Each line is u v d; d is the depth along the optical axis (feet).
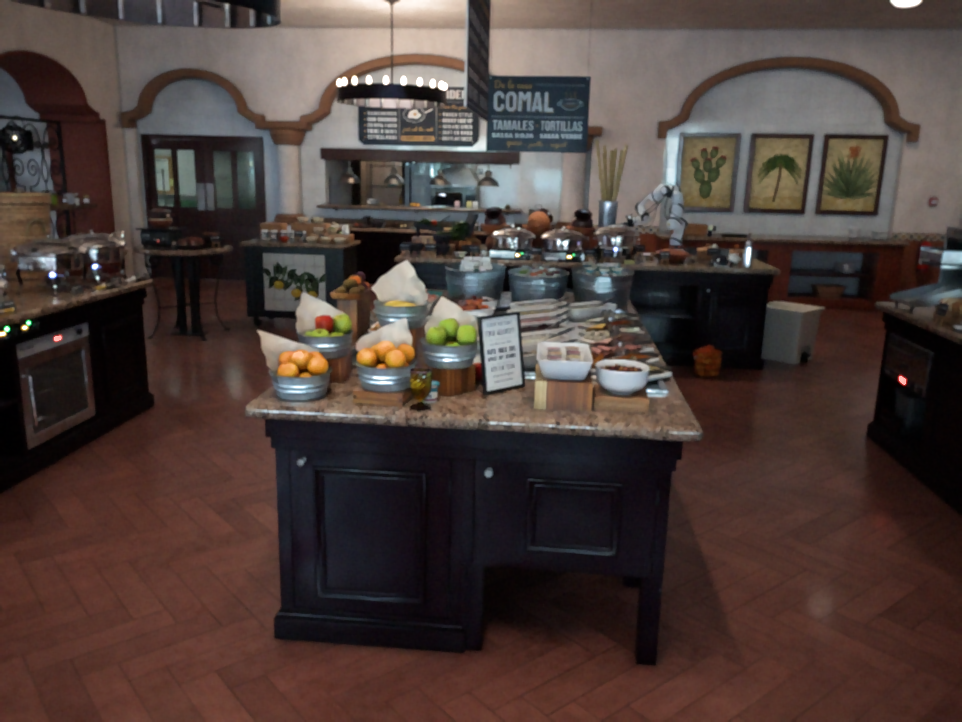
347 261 27.964
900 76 34.037
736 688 8.992
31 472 14.563
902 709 8.721
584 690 8.890
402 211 37.831
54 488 14.050
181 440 16.602
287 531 9.456
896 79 34.079
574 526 9.065
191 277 26.436
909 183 34.969
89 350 16.381
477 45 12.649
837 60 34.139
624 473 8.858
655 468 8.771
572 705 8.637
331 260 27.442
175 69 36.698
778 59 33.956
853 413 19.565
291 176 37.383
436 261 23.853
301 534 9.442
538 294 15.854
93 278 18.172
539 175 36.803
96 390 16.637
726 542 12.541
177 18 14.539
